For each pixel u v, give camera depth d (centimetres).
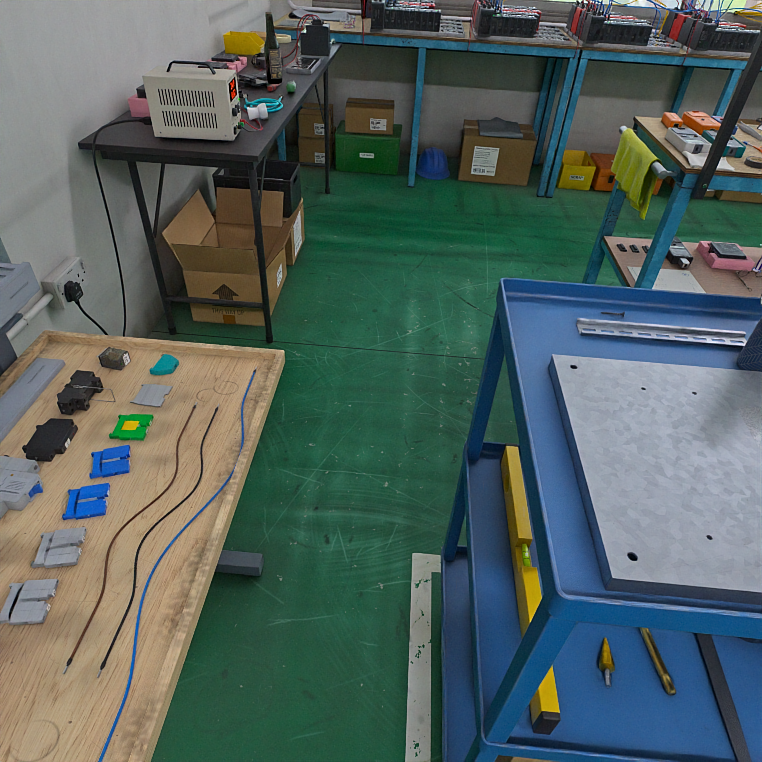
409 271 257.7
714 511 50.0
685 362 70.5
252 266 198.5
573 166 338.7
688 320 78.2
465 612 115.6
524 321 76.0
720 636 78.6
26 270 76.2
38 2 135.2
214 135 155.8
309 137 345.7
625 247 197.1
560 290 80.5
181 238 206.3
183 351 92.6
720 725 69.8
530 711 69.8
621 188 181.0
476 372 202.3
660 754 67.0
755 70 126.6
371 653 123.6
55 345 92.4
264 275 191.4
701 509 50.1
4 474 69.2
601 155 357.3
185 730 110.4
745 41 280.0
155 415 80.9
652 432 57.5
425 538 147.2
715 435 57.6
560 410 61.9
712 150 139.3
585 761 65.8
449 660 107.9
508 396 192.9
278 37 278.0
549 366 67.9
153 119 153.2
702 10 274.1
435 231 291.9
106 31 165.2
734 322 78.3
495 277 257.1
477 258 270.7
